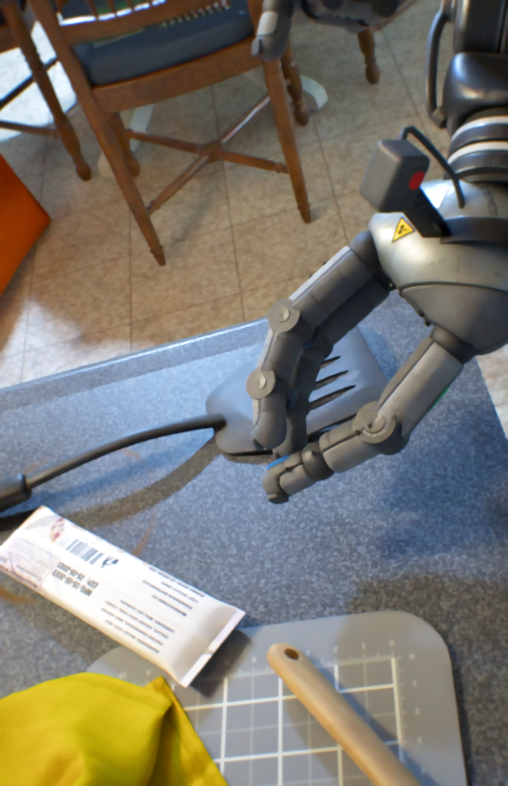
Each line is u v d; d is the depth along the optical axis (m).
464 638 0.436
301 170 2.144
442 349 0.437
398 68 2.601
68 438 0.590
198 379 0.596
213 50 1.940
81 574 0.496
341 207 2.247
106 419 0.593
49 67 2.853
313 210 2.267
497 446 0.503
